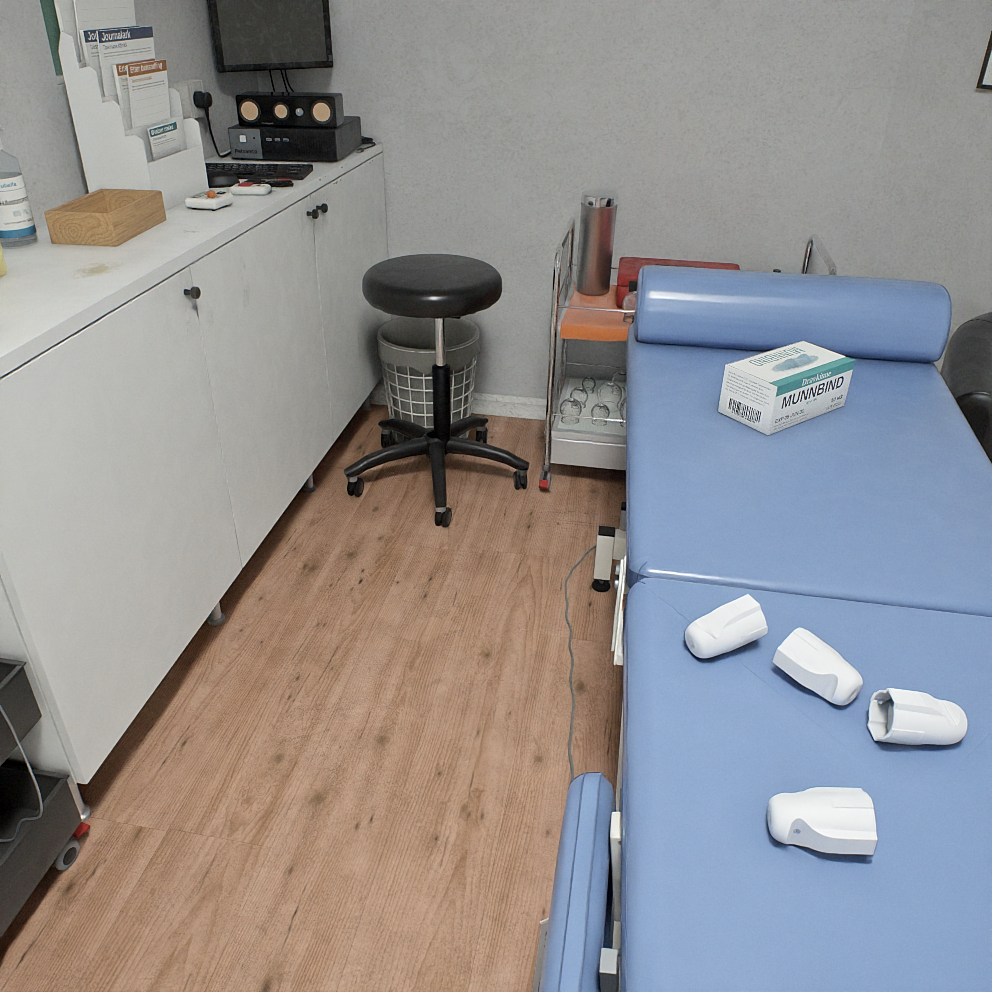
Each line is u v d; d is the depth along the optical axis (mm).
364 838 1462
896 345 1490
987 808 692
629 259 2404
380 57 2390
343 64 2417
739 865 645
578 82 2333
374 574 2111
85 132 1644
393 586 2071
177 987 1237
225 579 1775
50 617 1220
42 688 1242
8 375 1086
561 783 1570
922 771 724
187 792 1538
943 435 1272
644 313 1534
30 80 1576
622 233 2525
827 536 1034
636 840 672
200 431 1603
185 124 1832
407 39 2353
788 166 2347
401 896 1370
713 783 712
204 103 2087
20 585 1149
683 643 863
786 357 1315
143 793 1534
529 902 1365
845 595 941
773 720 774
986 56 2010
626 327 2198
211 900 1357
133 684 1460
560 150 2434
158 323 1419
